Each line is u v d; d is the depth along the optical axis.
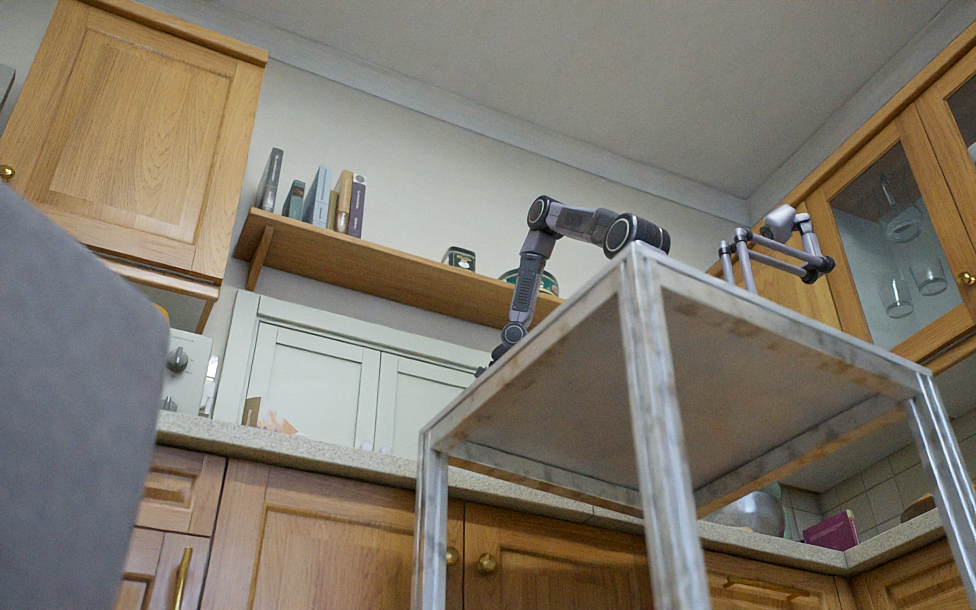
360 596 1.534
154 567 1.418
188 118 2.273
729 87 3.193
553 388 1.457
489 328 2.773
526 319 1.979
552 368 1.410
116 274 0.921
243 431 1.557
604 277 1.228
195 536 1.469
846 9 2.954
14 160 1.996
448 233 2.916
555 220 1.952
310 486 1.598
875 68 3.143
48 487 0.766
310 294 2.547
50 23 2.242
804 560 1.973
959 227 2.350
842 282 2.672
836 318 2.657
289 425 1.946
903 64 3.107
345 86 3.073
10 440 0.742
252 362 2.358
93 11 2.323
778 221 2.038
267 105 2.867
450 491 1.695
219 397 2.242
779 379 1.440
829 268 1.972
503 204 3.108
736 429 1.569
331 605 1.505
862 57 3.105
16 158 2.001
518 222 3.092
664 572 0.957
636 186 3.486
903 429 2.647
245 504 1.531
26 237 0.818
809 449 1.554
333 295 2.580
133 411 0.882
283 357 2.412
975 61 2.447
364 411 2.422
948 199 2.404
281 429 1.910
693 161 3.472
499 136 3.282
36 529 0.746
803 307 2.800
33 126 2.064
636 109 3.263
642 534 1.862
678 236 3.444
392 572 1.581
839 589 2.020
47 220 0.853
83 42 2.265
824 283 2.739
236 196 2.205
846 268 2.674
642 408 1.071
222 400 2.241
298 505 1.570
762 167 3.504
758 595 1.913
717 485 1.712
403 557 1.606
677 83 3.174
